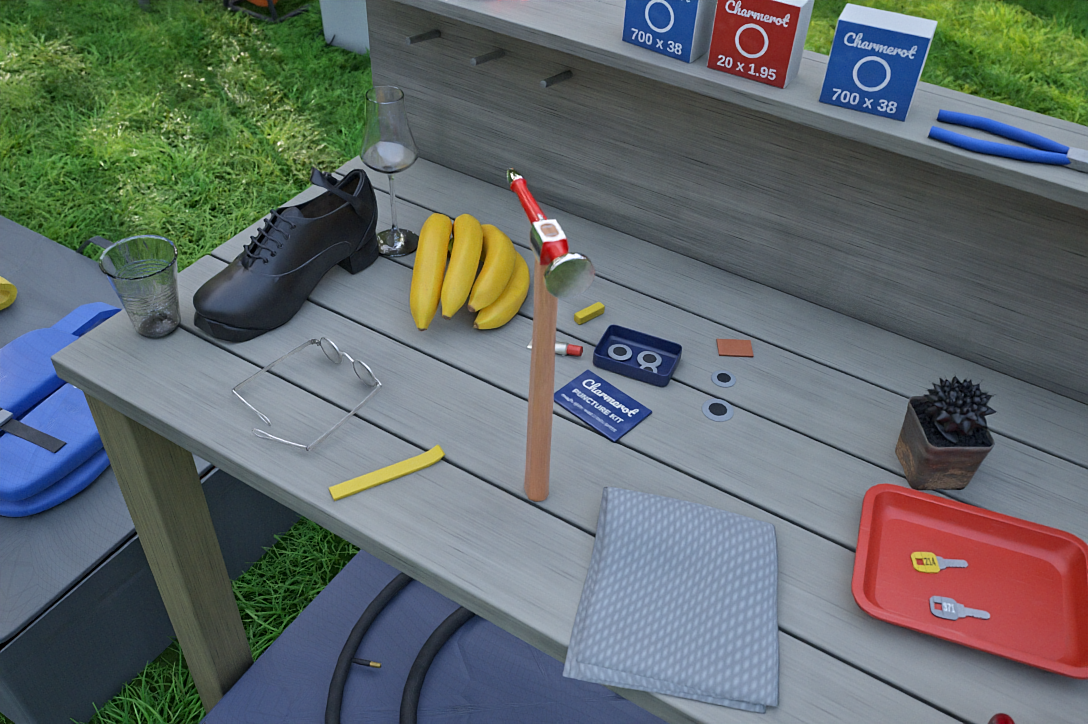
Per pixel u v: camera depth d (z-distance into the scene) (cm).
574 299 120.2
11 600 146.7
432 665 152.6
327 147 305.8
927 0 408.0
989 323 110.3
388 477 97.2
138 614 165.2
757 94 97.6
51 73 334.3
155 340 111.5
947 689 82.9
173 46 352.8
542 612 86.9
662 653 83.8
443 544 92.0
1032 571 91.9
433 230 114.1
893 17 91.7
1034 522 96.8
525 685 150.7
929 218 107.0
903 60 90.9
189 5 370.3
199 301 109.0
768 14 94.9
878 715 80.8
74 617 152.4
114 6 372.2
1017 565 92.3
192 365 108.7
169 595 137.6
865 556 89.8
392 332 114.2
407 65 134.4
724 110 112.7
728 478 99.5
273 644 154.2
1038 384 111.3
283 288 112.1
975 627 87.1
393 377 108.6
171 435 103.3
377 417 103.9
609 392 107.6
